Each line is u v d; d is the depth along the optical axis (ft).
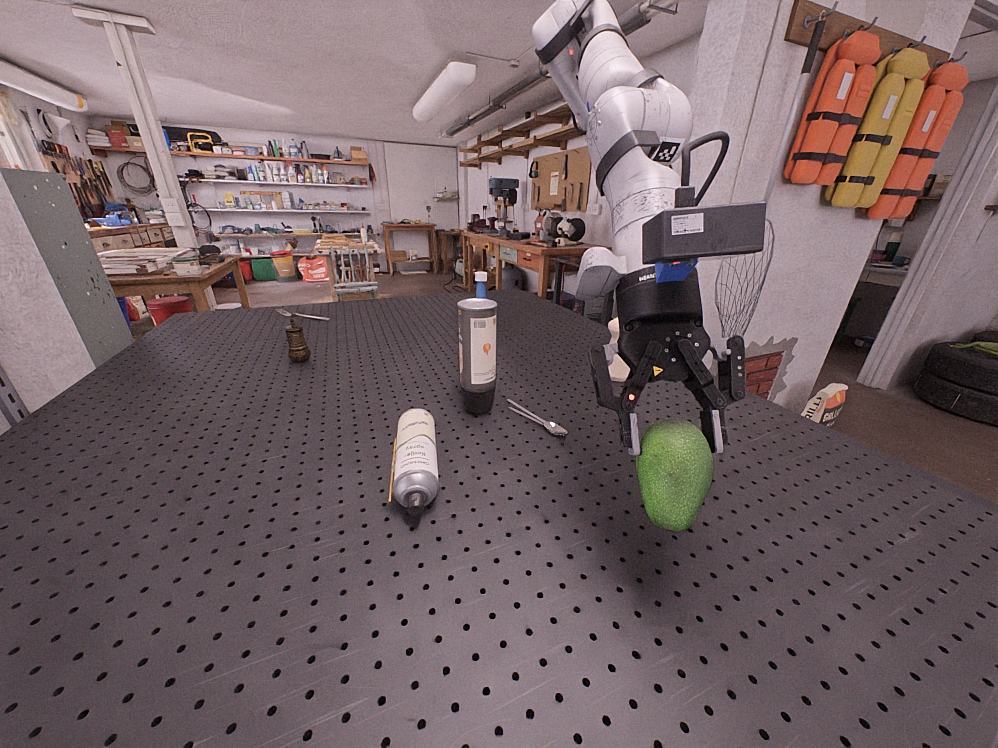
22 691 0.901
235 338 3.241
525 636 1.038
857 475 1.703
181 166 16.834
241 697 0.898
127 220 13.212
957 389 7.377
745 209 0.766
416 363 2.807
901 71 4.273
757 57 3.792
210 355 2.875
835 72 3.904
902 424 7.113
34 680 0.922
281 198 18.495
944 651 1.032
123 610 1.082
